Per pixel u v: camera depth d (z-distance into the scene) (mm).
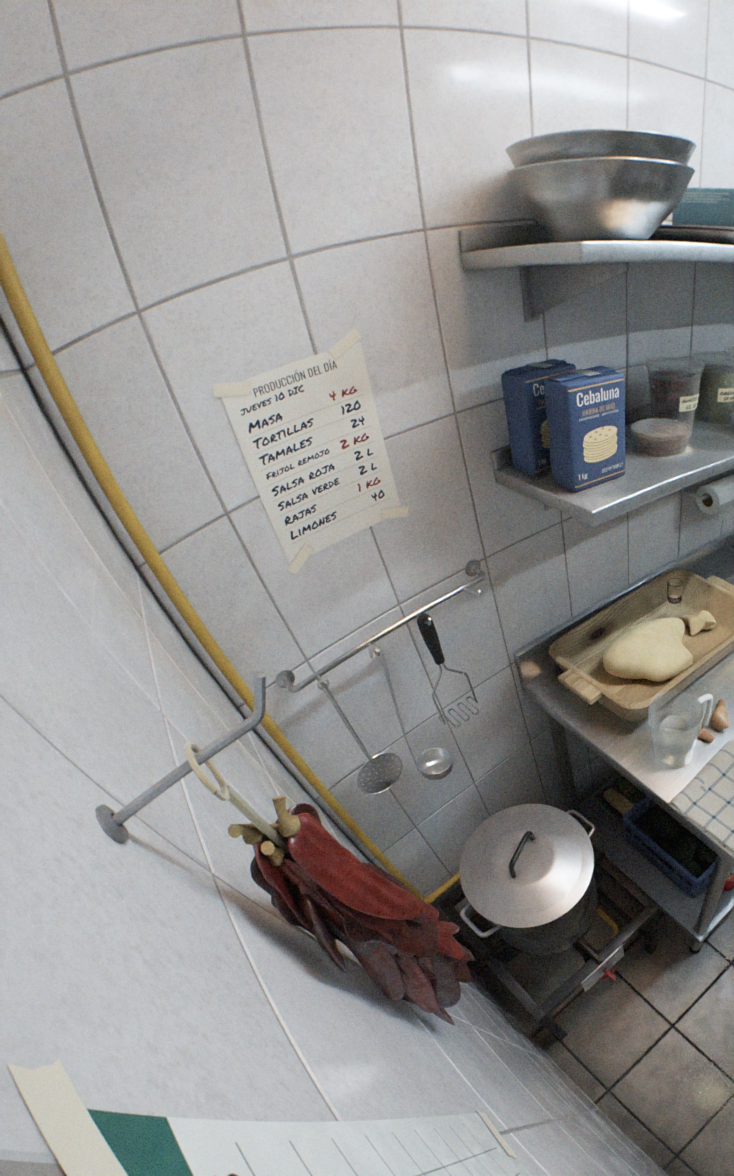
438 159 399
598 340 796
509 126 408
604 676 1257
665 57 407
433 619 964
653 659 1204
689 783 1090
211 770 214
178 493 482
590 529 1124
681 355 948
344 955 421
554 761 1620
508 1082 638
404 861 1341
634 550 1281
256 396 481
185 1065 125
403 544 811
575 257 437
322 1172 148
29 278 185
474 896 1103
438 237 489
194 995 160
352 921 313
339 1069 239
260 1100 152
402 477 728
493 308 627
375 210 408
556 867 1129
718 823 1044
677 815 1079
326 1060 233
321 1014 275
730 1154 1385
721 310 922
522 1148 421
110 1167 67
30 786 122
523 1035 1381
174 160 208
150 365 356
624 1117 1450
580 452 716
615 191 419
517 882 1102
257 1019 197
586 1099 1368
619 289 740
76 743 173
